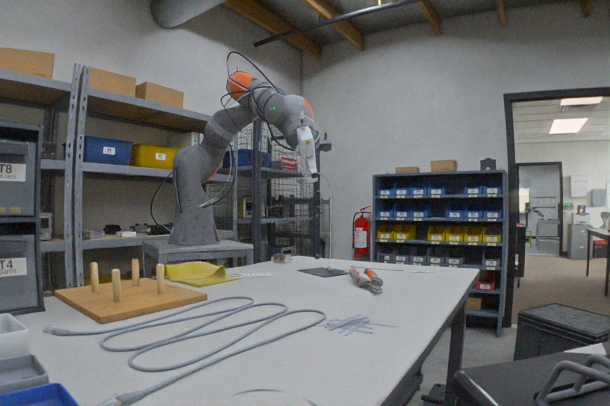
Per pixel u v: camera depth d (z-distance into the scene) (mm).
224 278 934
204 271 948
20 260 517
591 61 2442
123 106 2009
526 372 320
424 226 3326
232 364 412
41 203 1810
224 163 2872
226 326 540
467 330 2890
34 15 1683
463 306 1004
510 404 264
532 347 1870
